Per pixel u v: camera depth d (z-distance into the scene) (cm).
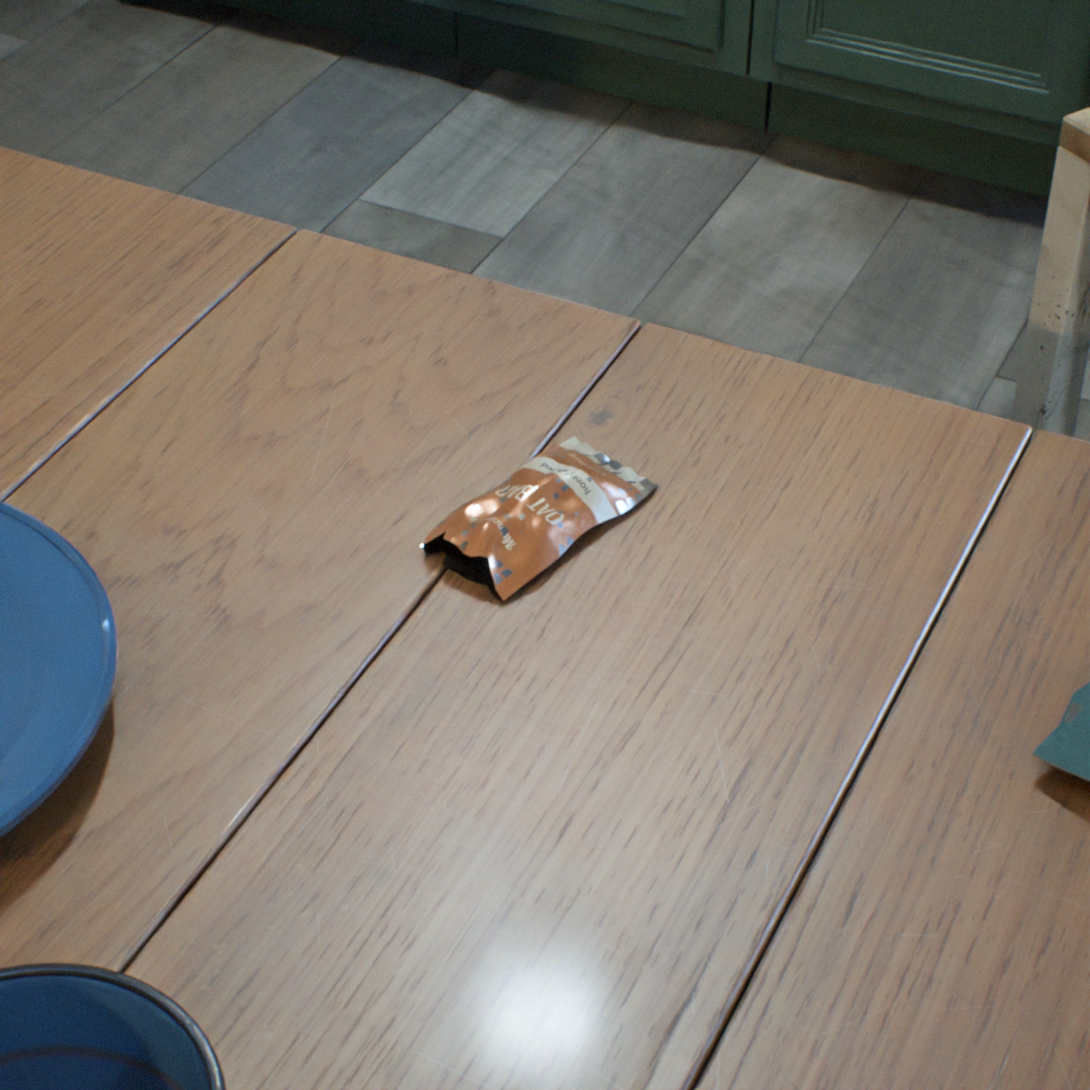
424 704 67.5
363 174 239.9
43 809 64.1
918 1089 56.5
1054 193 107.2
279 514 74.8
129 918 60.9
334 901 61.4
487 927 60.6
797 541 73.7
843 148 244.3
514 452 77.6
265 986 59.0
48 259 87.4
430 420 79.1
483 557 71.3
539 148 244.4
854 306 219.8
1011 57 219.6
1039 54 218.0
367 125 248.4
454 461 77.2
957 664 69.0
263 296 85.4
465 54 260.1
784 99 244.1
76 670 66.1
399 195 236.4
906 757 65.8
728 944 60.2
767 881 62.0
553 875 62.1
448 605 71.2
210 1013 58.3
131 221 89.7
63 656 66.7
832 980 59.2
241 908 61.1
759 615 70.8
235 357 82.1
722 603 71.3
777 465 77.0
